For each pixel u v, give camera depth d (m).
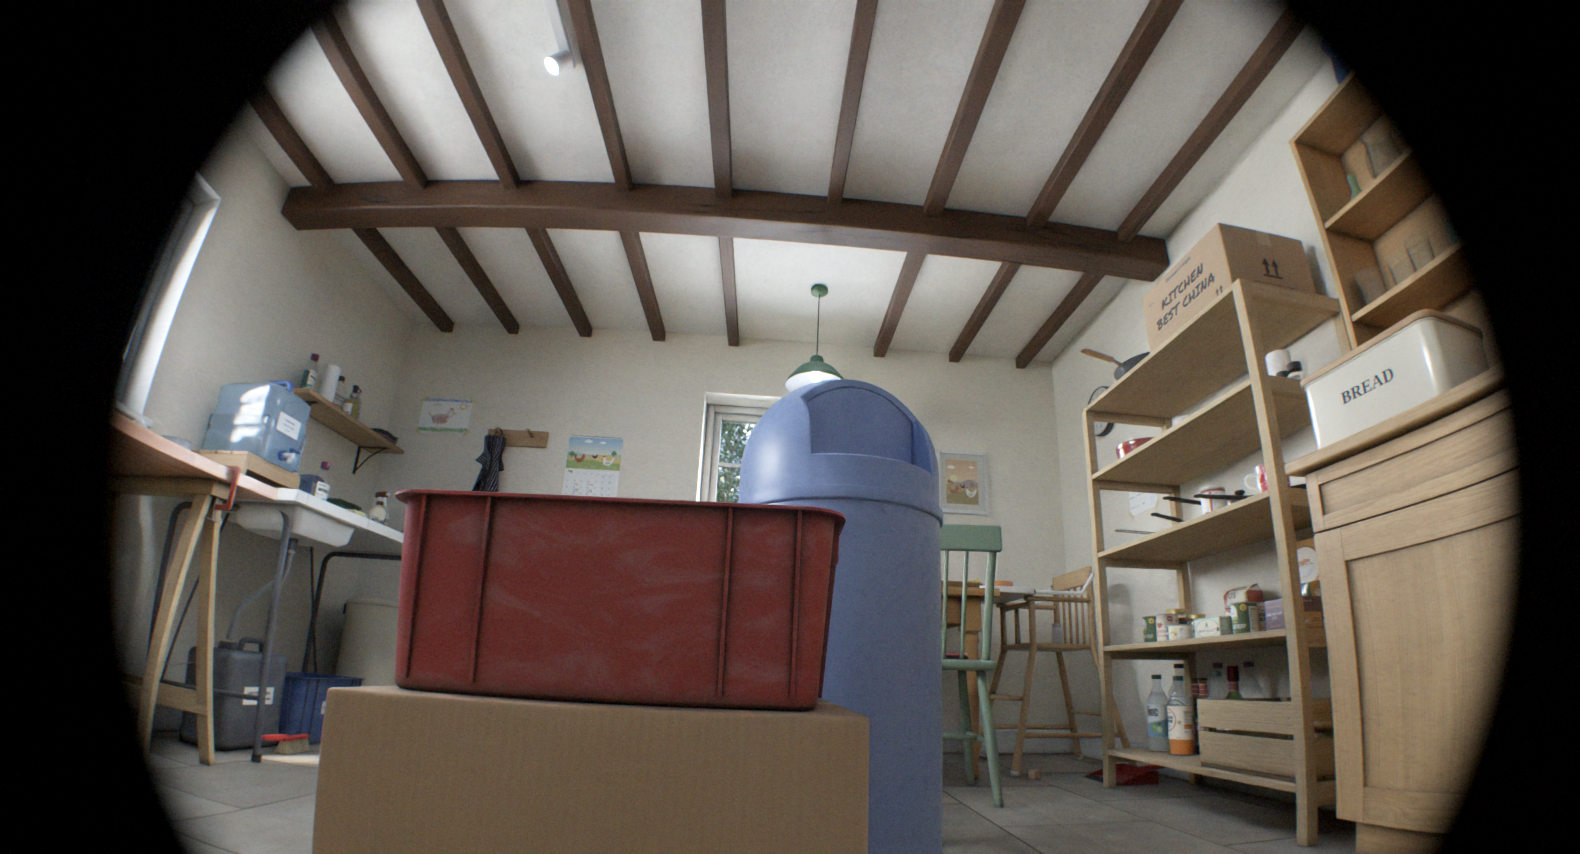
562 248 2.843
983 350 3.658
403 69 1.831
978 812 1.770
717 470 3.608
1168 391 2.275
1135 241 2.564
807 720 0.555
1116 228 2.561
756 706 0.585
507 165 2.252
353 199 2.315
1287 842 1.315
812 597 0.607
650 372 3.518
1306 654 1.362
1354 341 1.415
